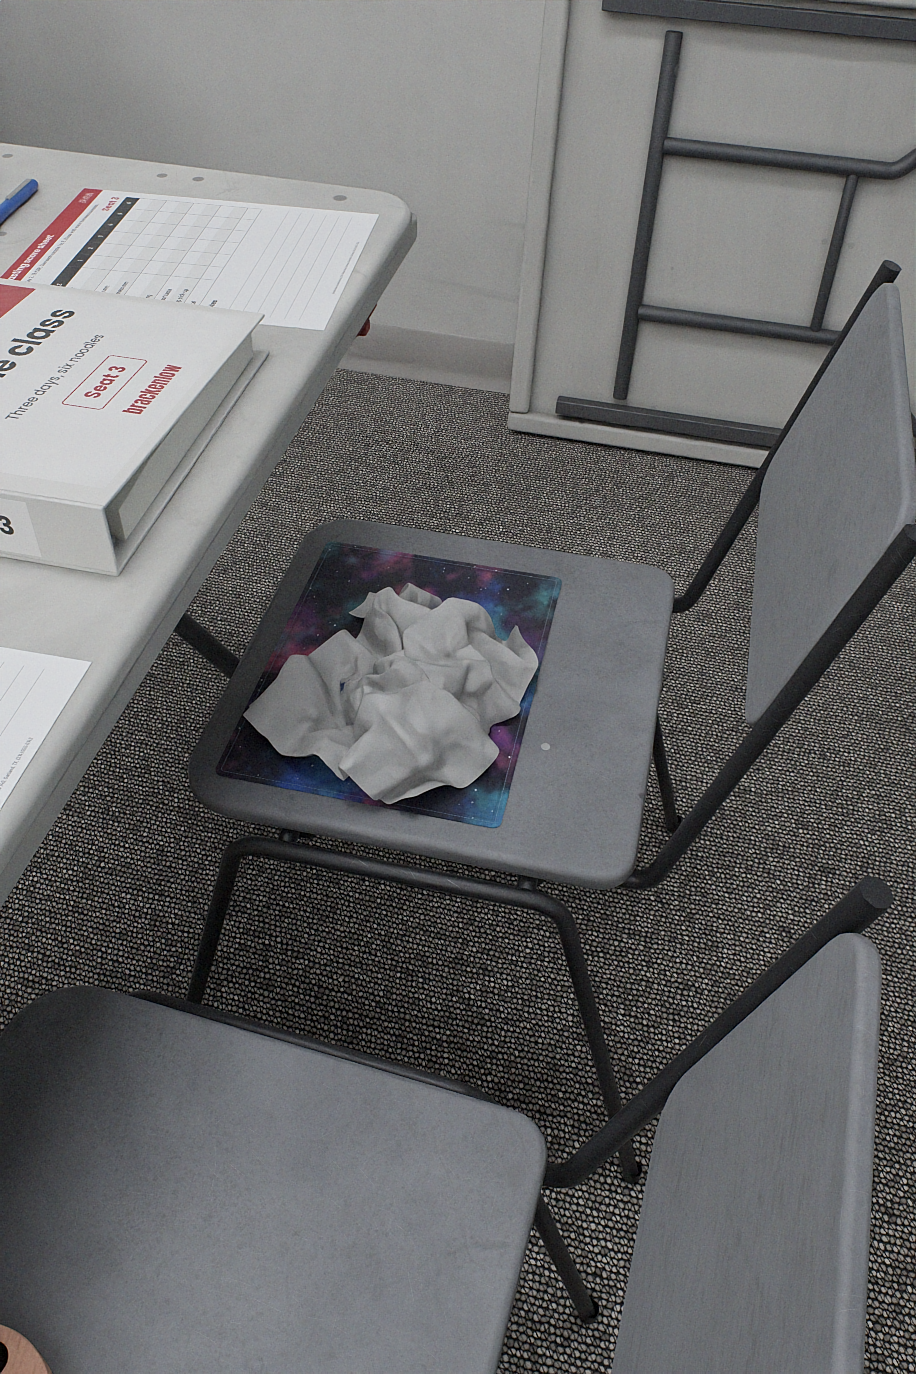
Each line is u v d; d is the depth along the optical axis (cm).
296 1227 71.0
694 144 177.9
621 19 172.6
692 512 198.3
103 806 150.4
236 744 98.4
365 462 206.2
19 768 58.2
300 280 95.8
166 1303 67.8
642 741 100.0
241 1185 72.7
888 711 166.0
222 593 180.4
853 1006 44.5
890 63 168.1
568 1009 131.6
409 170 199.4
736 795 154.3
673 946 137.7
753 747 79.0
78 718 61.1
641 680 105.2
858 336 89.1
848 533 74.8
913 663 173.2
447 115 191.6
